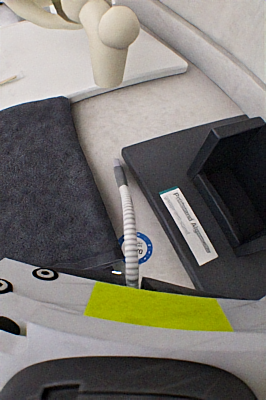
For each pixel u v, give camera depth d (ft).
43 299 0.187
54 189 0.636
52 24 0.683
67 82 0.809
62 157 0.679
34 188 0.620
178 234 0.618
